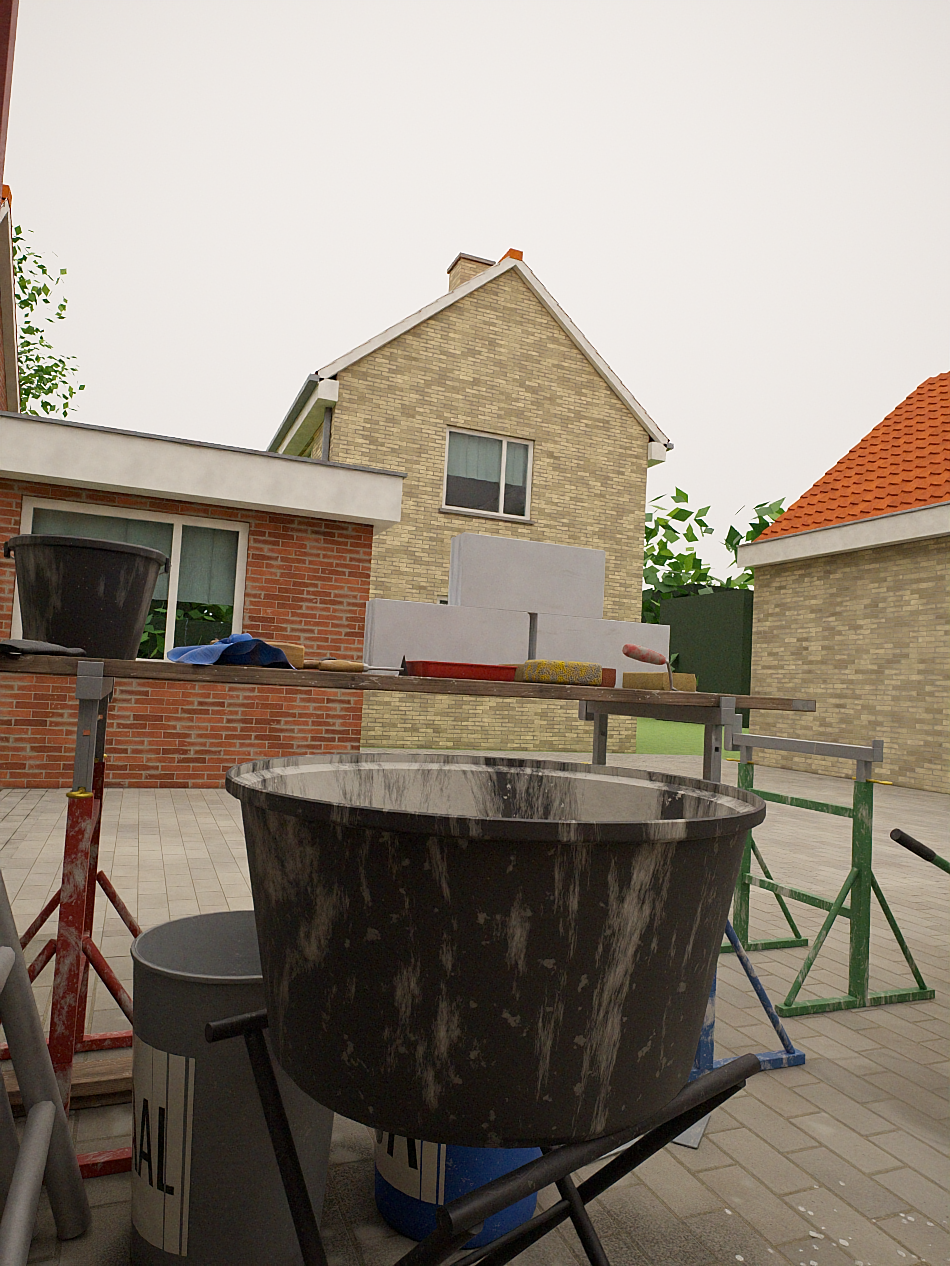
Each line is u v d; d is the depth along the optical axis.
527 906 0.681
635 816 1.134
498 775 1.234
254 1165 1.155
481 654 2.196
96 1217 1.319
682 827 0.702
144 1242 1.175
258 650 1.606
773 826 5.912
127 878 3.468
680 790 1.089
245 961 1.457
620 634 2.363
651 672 2.171
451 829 0.661
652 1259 1.288
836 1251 1.331
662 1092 0.776
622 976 0.714
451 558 2.268
